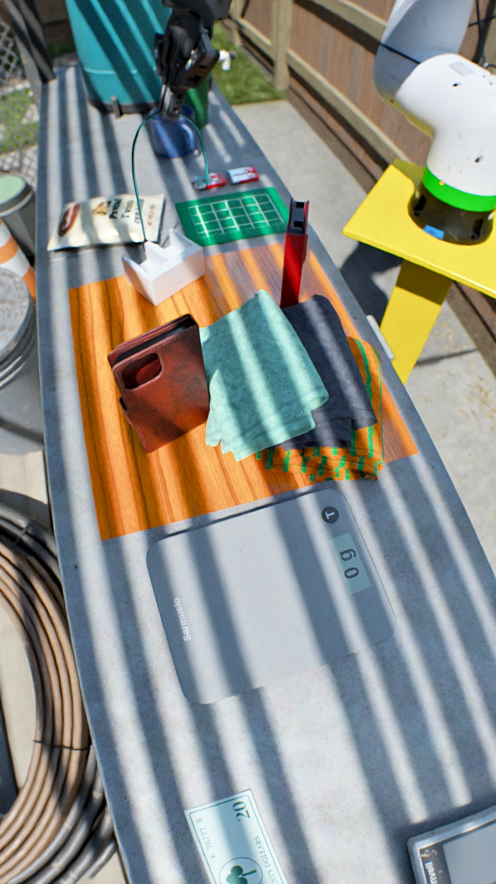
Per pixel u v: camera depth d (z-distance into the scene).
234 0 3.117
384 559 0.480
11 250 1.079
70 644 0.792
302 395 0.472
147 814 0.368
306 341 0.526
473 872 0.314
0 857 0.603
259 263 0.680
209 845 0.355
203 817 0.367
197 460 0.534
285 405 0.474
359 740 0.399
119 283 0.666
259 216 0.733
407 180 0.780
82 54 0.836
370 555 0.483
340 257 2.083
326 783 0.381
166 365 0.428
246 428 0.486
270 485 0.519
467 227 0.668
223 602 0.446
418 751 0.391
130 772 0.387
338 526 0.480
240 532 0.478
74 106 0.979
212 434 0.511
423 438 0.545
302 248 0.507
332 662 0.434
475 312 1.936
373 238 0.697
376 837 0.355
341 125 2.494
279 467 0.521
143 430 0.491
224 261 0.683
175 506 0.509
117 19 0.733
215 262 0.682
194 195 0.768
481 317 1.906
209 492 0.516
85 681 0.426
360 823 0.362
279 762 0.392
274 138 2.617
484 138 0.534
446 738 0.395
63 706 0.739
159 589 0.452
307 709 0.414
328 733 0.403
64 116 0.954
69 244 0.687
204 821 0.365
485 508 1.523
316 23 2.276
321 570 0.459
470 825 0.337
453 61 0.534
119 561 0.483
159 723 0.409
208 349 0.549
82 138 0.891
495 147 0.540
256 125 2.704
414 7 0.517
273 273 0.670
